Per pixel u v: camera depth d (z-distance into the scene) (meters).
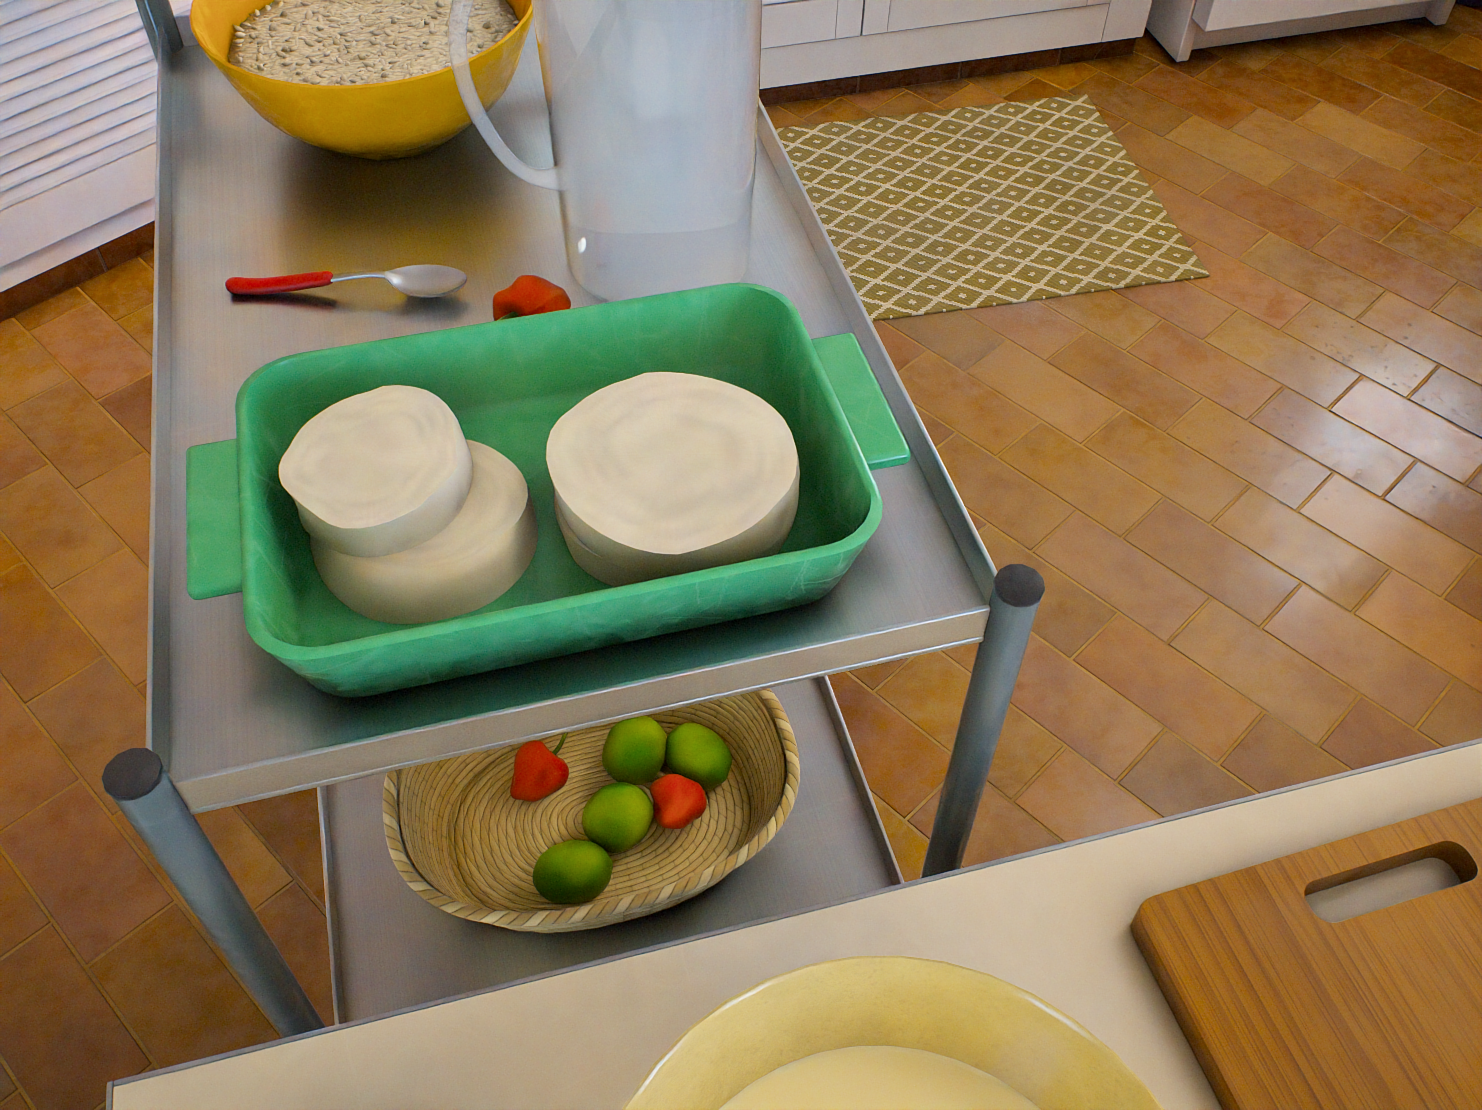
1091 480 1.895
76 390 1.988
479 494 0.634
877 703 1.650
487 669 0.595
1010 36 2.498
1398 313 2.136
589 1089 0.589
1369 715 1.646
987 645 0.620
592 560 0.618
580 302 0.769
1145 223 2.273
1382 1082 0.577
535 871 0.884
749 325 0.705
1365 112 2.507
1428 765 0.699
